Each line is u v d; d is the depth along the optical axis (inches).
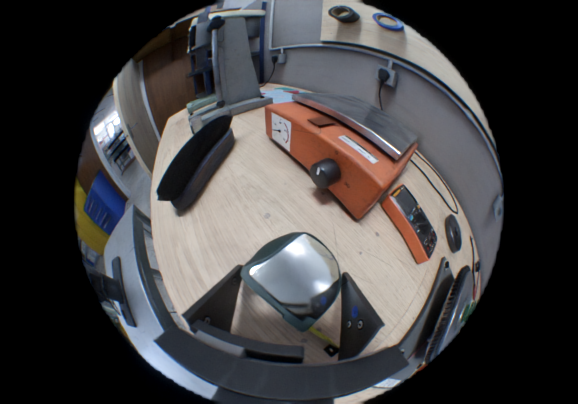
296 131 6.71
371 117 6.40
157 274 14.14
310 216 6.73
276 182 7.79
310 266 3.87
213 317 2.03
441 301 2.44
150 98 24.53
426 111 7.89
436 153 9.98
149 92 20.99
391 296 4.28
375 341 2.85
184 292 4.11
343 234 6.26
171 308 23.09
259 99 13.97
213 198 7.08
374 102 14.60
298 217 6.69
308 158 7.14
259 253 4.11
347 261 5.53
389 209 6.53
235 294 3.51
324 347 3.16
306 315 3.11
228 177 7.93
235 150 9.40
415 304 3.54
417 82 5.80
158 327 2.42
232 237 5.98
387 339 2.70
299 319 3.03
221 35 3.78
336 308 4.34
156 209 6.40
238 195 7.24
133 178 56.81
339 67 13.97
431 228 5.10
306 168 8.49
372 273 5.13
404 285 4.46
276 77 26.19
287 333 3.69
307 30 9.26
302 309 3.20
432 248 4.38
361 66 11.02
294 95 7.57
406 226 5.60
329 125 6.20
